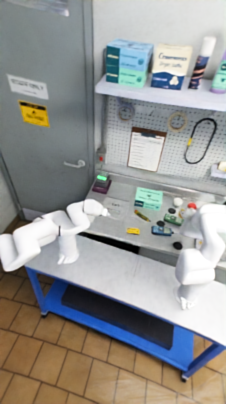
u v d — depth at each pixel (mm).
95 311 1756
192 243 1524
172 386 1782
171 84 1169
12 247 1084
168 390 1766
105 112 1549
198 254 1047
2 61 1526
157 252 1552
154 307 1295
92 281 1371
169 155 1614
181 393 1764
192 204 1688
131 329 1715
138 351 1895
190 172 1665
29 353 1857
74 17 1272
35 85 1562
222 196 1746
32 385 1744
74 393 1723
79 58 1383
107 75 1193
